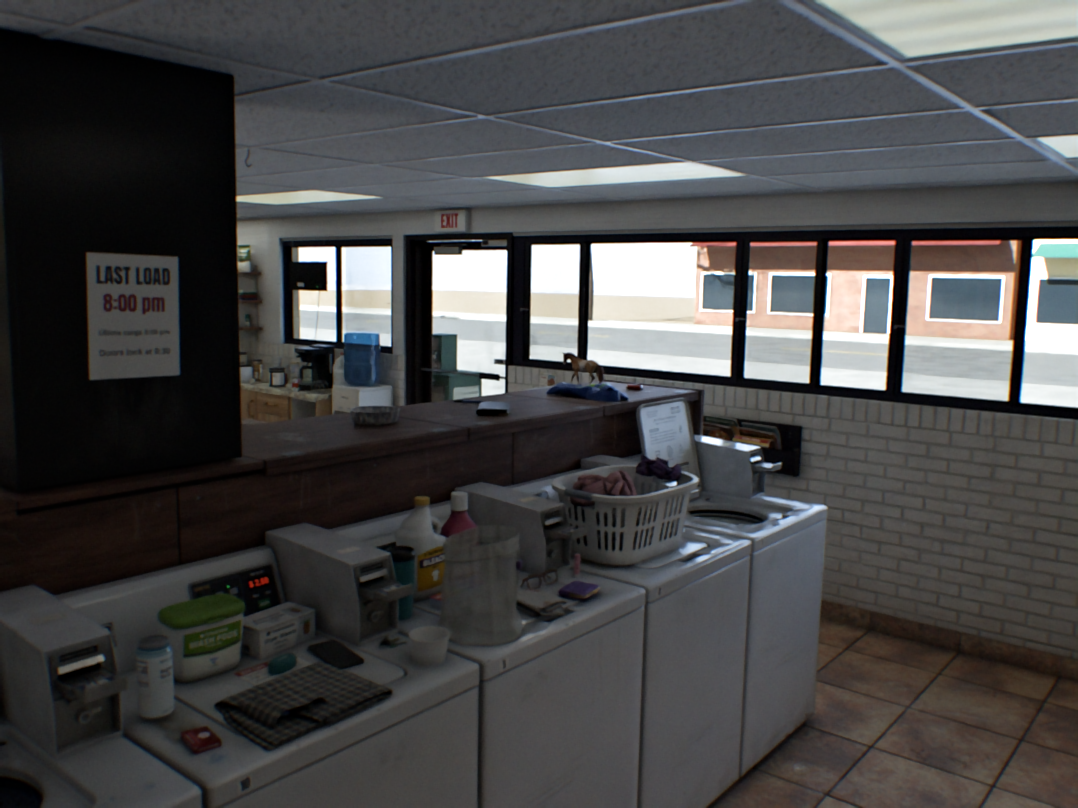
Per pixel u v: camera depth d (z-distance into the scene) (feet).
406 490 9.083
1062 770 11.194
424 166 13.323
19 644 5.537
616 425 11.849
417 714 6.417
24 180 6.211
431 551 8.150
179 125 7.035
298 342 25.396
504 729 7.172
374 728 6.087
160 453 7.174
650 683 8.861
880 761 11.370
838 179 13.894
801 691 11.909
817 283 15.979
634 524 9.138
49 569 6.461
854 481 15.733
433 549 8.169
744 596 10.299
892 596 15.489
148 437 7.084
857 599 15.868
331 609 7.288
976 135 9.600
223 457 7.611
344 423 9.725
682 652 9.300
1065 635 13.870
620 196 17.476
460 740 6.779
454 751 6.738
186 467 7.364
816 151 11.029
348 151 11.840
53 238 6.396
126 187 6.763
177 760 5.397
